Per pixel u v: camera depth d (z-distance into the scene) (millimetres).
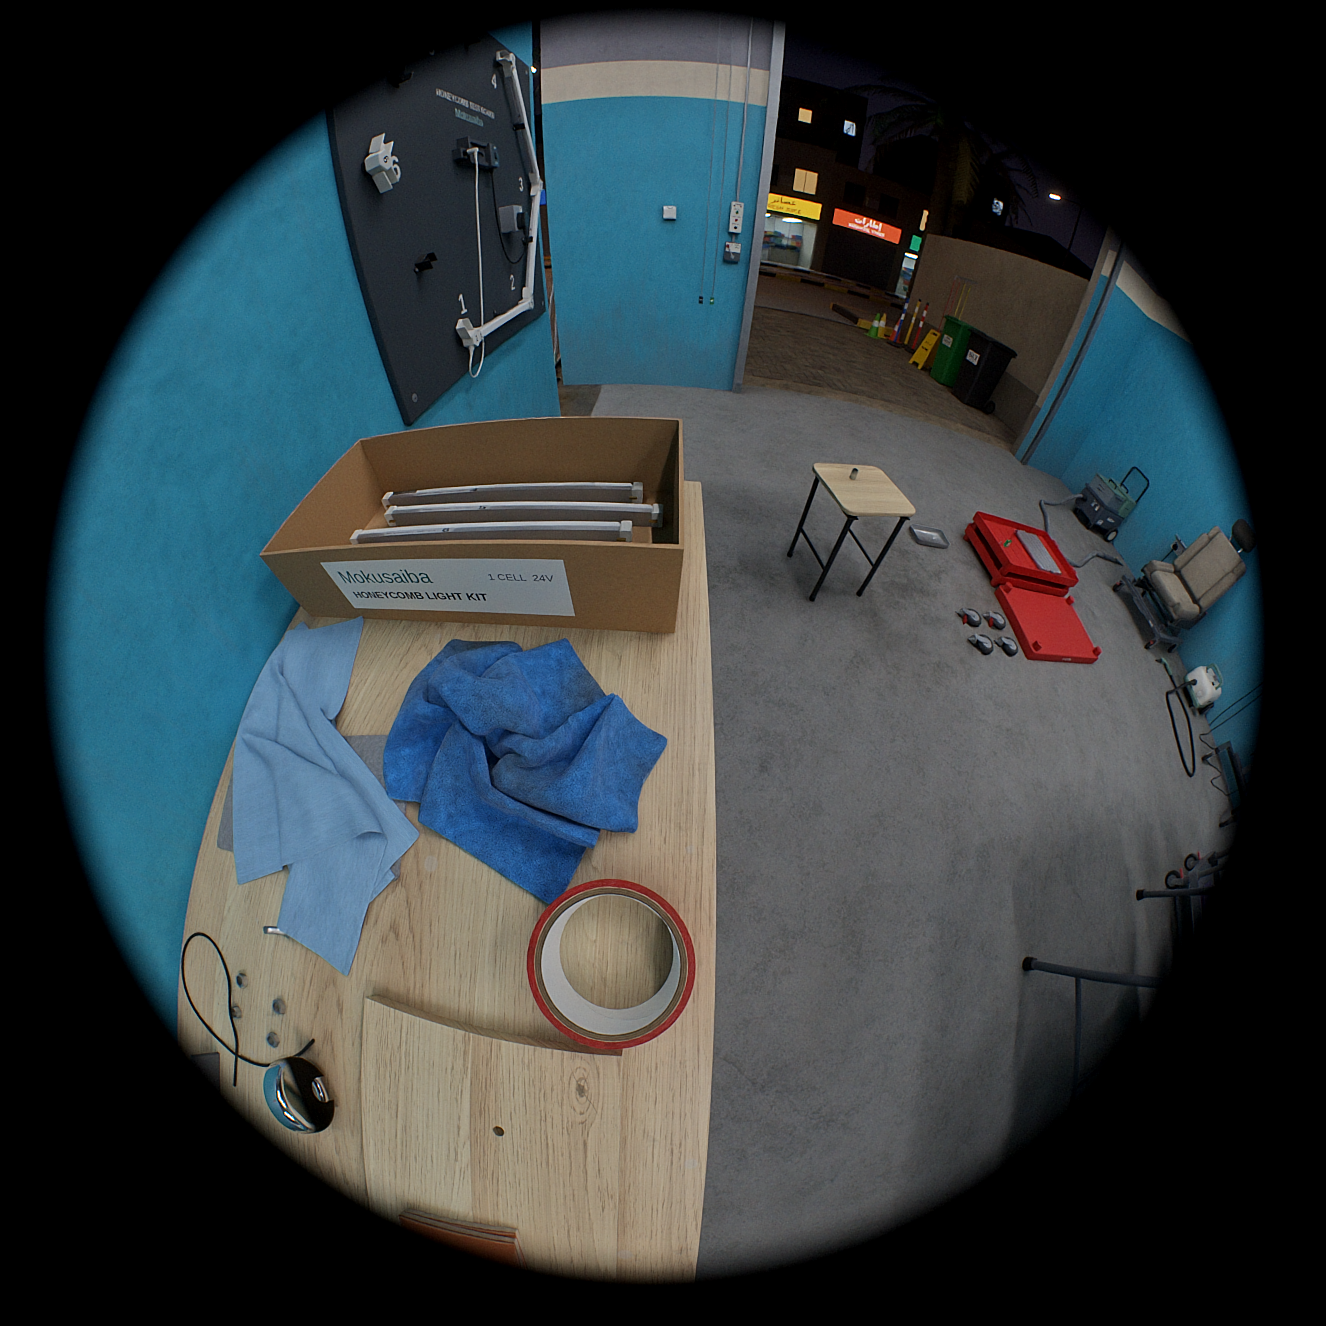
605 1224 102
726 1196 425
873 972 784
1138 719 1176
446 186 460
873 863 961
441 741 332
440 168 413
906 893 902
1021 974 687
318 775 285
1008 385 3255
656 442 492
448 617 413
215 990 154
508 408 1126
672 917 221
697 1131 166
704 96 1021
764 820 1045
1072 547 2005
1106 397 1860
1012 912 813
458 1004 215
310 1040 164
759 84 901
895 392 3304
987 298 3111
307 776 282
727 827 1034
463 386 826
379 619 421
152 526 190
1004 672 1344
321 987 197
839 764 1138
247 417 288
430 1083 162
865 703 1261
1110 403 1852
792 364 3419
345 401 460
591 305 2275
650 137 1284
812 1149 495
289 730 311
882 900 898
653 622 405
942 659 1375
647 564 337
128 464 142
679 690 381
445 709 313
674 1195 129
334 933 226
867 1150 462
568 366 2670
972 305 3443
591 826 287
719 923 887
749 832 1026
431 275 549
